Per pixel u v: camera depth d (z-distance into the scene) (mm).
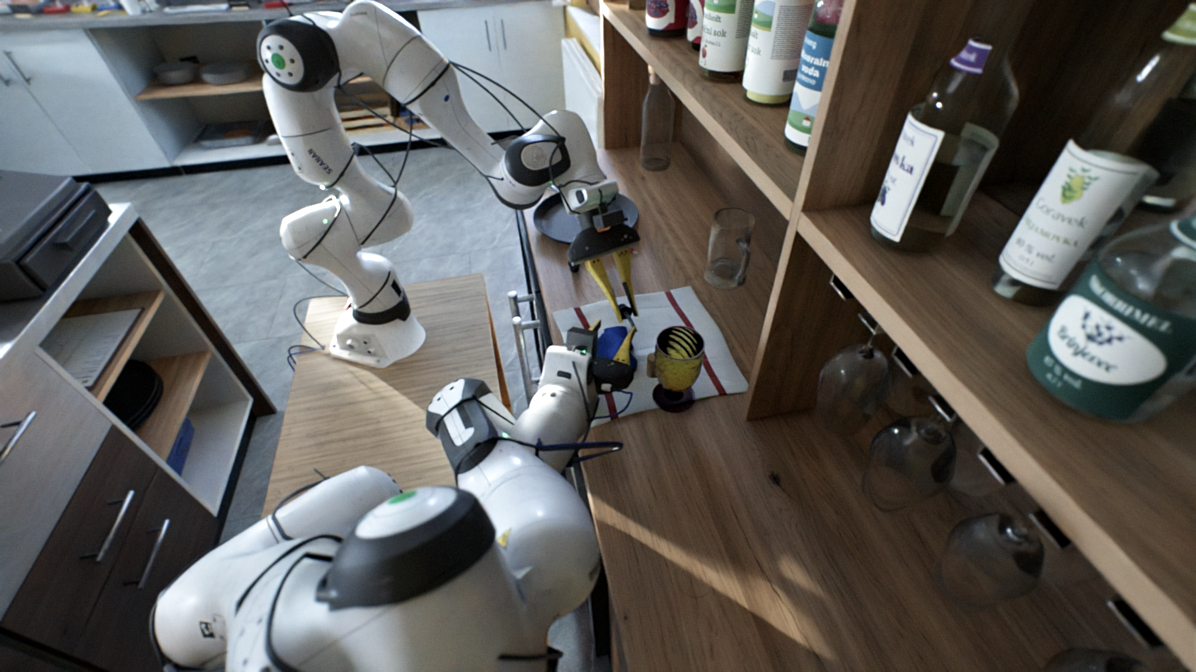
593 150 978
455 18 3184
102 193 3330
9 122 3057
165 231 3013
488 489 528
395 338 1265
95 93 3048
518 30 3302
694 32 1024
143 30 3342
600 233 990
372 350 1269
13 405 1066
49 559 1086
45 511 1094
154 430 1550
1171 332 344
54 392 1157
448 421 664
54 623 1076
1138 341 357
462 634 340
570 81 2930
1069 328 395
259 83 3281
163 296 1603
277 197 3274
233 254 2844
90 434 1228
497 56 3374
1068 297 404
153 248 1535
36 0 2937
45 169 3247
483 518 376
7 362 1047
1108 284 364
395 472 1071
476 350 1315
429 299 1457
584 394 740
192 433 1847
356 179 1040
